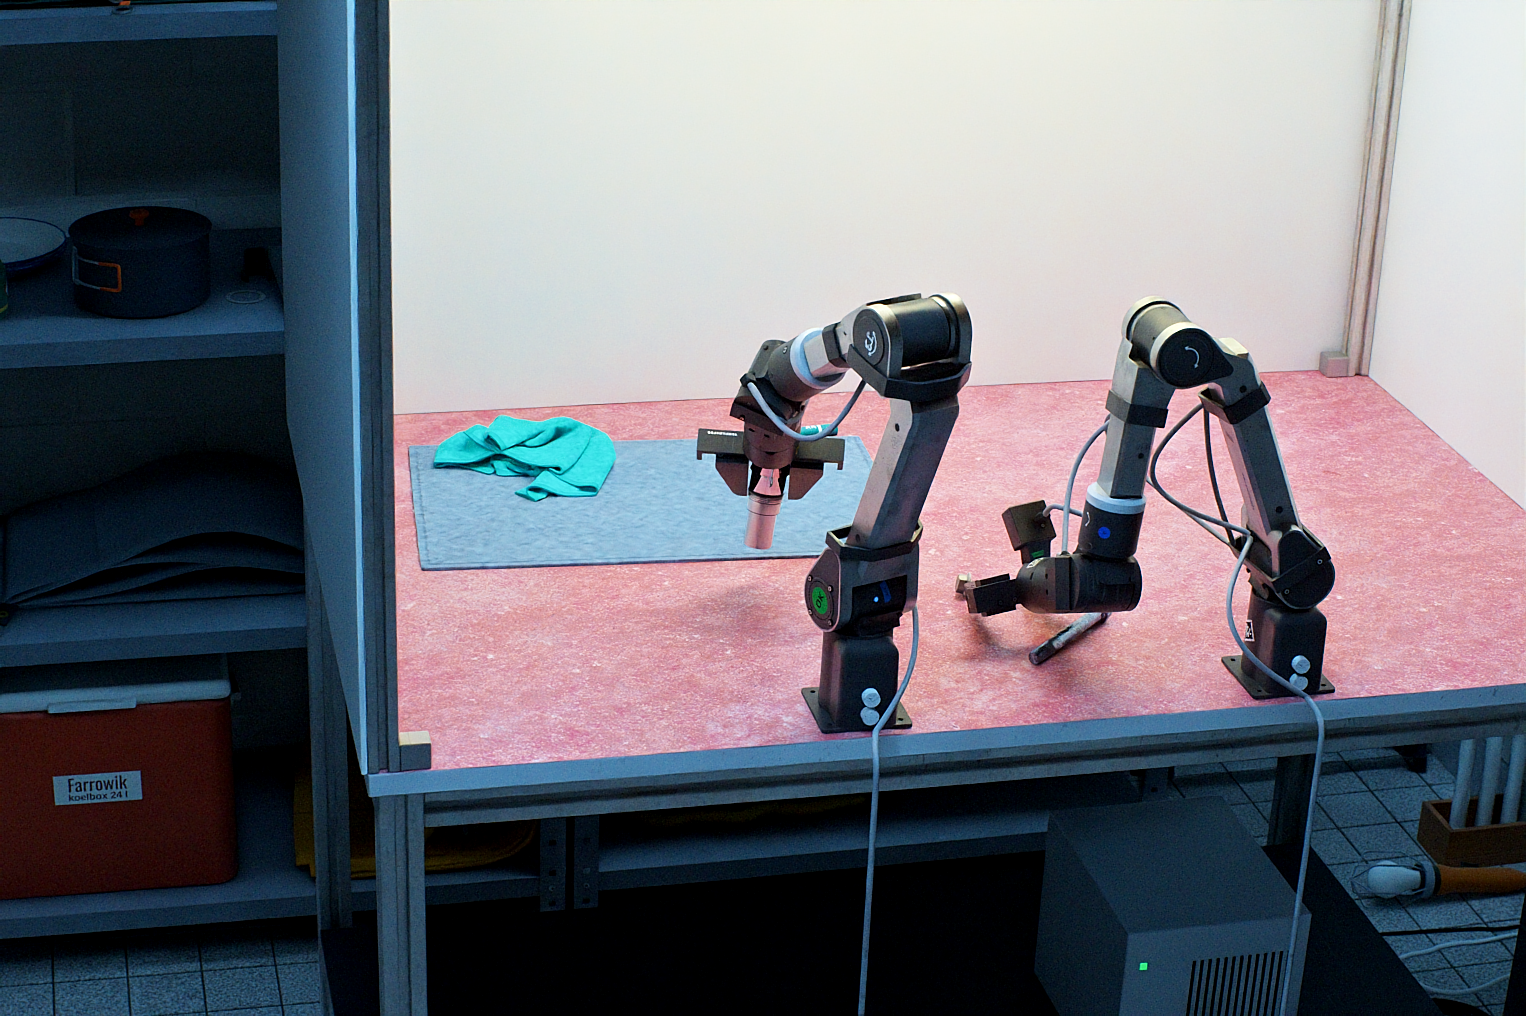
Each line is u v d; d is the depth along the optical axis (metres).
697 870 4.062
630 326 3.433
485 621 2.894
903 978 3.552
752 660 2.834
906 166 3.431
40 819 3.843
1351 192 3.580
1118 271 3.551
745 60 3.332
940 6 3.359
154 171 3.928
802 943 3.621
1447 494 3.298
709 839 4.121
